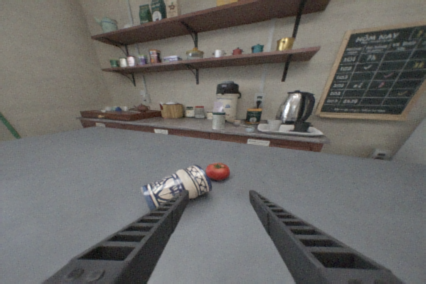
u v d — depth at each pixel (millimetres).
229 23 881
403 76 743
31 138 673
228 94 926
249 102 1098
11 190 299
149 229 74
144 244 59
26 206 256
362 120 895
